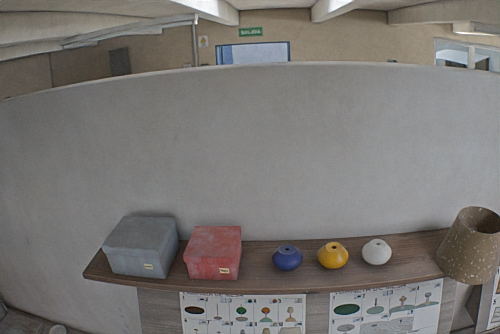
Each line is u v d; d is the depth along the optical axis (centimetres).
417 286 92.4
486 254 60.9
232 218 90.2
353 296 93.9
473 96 73.2
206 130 81.1
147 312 97.5
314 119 78.6
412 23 313.5
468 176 81.9
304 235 91.2
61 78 436.2
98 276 75.6
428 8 261.0
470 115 75.2
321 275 75.9
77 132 83.0
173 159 84.5
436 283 91.9
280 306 95.1
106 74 432.7
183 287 74.0
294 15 393.7
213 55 418.7
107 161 85.8
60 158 86.5
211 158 83.8
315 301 94.6
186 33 408.5
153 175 86.6
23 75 362.2
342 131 79.4
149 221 85.4
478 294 93.9
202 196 88.1
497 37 373.9
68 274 105.9
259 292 73.1
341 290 71.9
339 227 89.7
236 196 87.5
